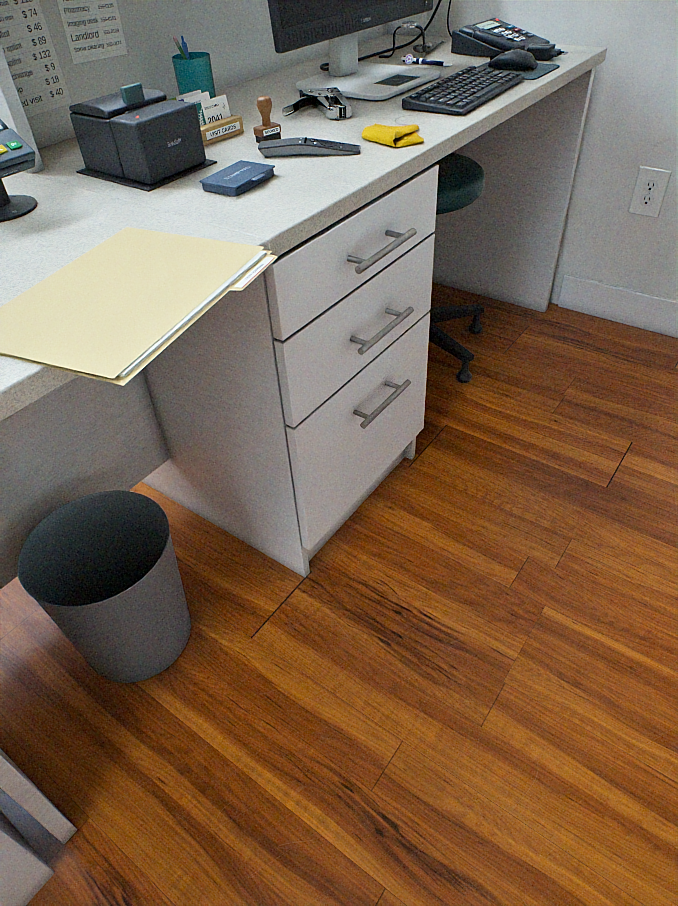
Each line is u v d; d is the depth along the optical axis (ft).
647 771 3.254
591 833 3.057
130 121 2.964
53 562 3.627
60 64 3.673
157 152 3.084
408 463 5.062
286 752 3.415
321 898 2.914
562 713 3.499
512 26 5.280
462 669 3.723
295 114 4.029
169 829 3.161
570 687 3.608
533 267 6.467
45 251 2.626
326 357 3.315
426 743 3.414
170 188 3.120
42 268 2.505
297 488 3.653
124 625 3.311
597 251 6.228
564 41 5.369
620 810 3.125
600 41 5.217
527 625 3.919
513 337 6.364
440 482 4.885
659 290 6.089
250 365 3.205
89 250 2.574
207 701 3.652
